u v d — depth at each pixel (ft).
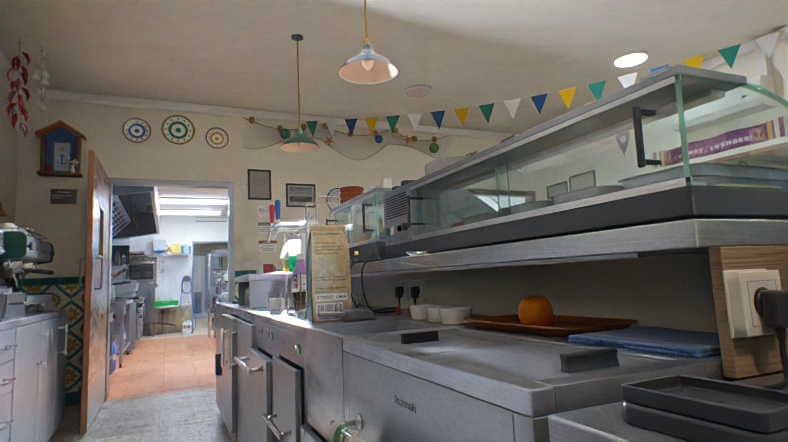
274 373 5.701
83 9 11.609
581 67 16.110
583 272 4.041
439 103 18.772
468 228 4.401
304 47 13.835
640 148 2.674
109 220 16.342
